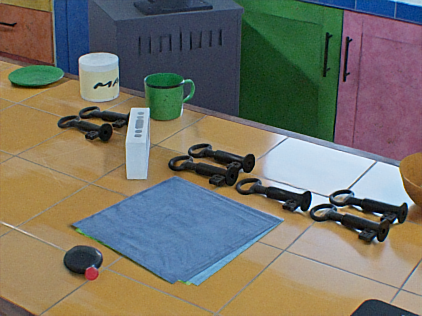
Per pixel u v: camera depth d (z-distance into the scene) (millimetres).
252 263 1220
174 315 1097
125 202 1378
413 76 2718
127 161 1445
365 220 1290
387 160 1555
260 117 3146
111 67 1779
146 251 1237
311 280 1179
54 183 1444
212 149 1586
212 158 1550
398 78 2754
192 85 1746
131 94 1850
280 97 3060
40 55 3703
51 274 1179
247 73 3104
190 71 2696
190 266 1202
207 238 1276
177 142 1613
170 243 1260
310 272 1199
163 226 1307
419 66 2691
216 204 1377
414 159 1419
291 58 2970
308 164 1533
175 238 1274
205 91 2750
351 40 2783
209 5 2635
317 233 1302
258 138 1638
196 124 1697
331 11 2796
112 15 2562
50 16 3583
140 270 1197
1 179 1453
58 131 1653
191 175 1483
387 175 1495
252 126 1693
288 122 3081
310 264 1219
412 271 1200
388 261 1226
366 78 2825
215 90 2764
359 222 1292
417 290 1153
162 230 1296
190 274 1184
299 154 1573
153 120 1712
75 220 1326
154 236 1278
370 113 2868
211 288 1158
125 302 1122
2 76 1954
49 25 3599
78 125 1645
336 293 1149
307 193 1360
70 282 1162
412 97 2750
